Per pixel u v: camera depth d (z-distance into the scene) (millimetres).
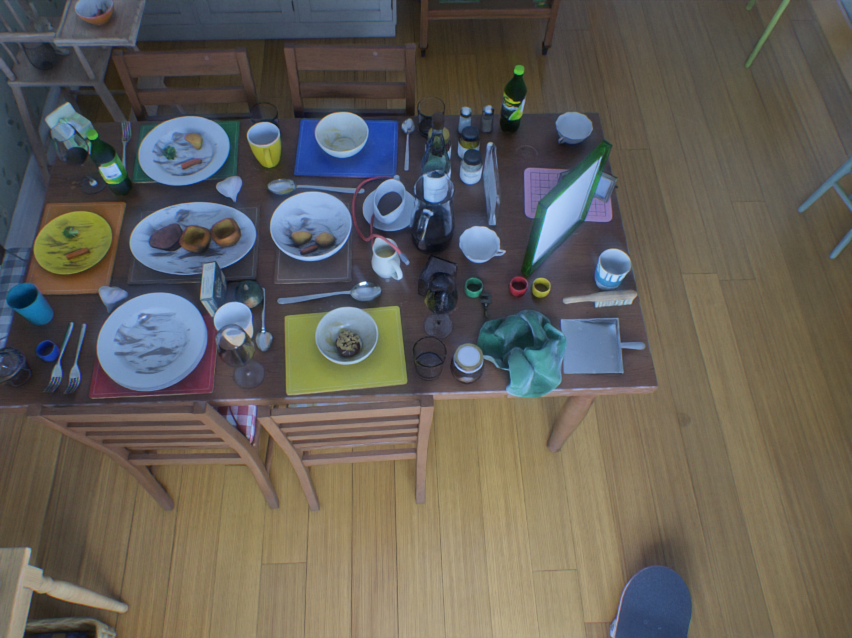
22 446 2375
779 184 2948
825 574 2208
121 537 2237
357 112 2162
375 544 2236
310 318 1763
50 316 1752
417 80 3212
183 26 3236
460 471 2351
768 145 3050
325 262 1842
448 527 2263
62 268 1812
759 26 3411
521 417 2444
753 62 3292
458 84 3202
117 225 1891
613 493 2322
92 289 1796
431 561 2213
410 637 2108
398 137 2058
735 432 2427
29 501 2287
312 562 2208
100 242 1854
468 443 2397
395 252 1747
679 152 3025
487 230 1848
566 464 2366
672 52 3318
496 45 3327
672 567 2212
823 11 3464
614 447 2396
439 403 2465
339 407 1472
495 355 1721
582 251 1875
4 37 2223
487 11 3049
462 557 2220
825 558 2231
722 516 2290
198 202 1895
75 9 2214
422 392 1678
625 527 2270
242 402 1677
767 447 2403
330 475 2340
